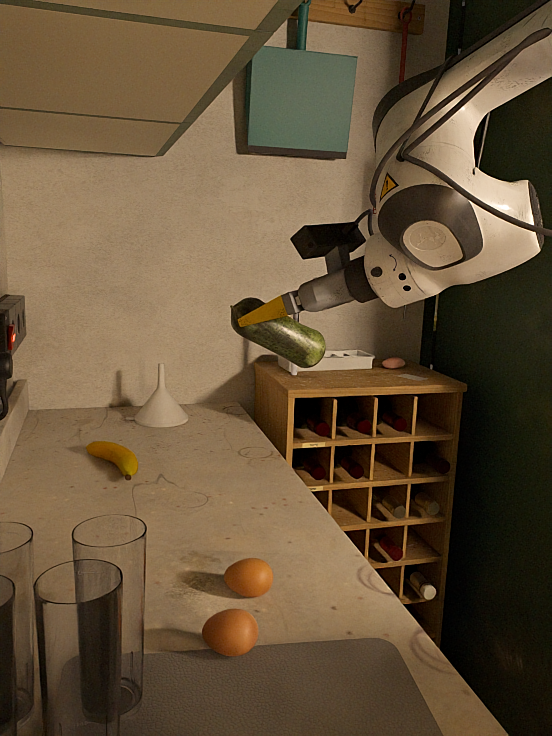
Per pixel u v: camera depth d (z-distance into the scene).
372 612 0.708
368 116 1.528
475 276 0.666
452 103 0.615
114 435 1.284
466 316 1.547
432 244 0.608
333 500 1.533
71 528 0.881
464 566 1.580
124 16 0.494
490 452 1.459
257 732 0.528
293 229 1.536
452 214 0.578
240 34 0.526
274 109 1.412
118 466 1.087
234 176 1.473
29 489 1.008
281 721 0.540
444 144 0.592
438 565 1.505
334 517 1.440
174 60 0.612
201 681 0.584
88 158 1.382
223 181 1.468
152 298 1.479
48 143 1.255
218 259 1.502
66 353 1.453
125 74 0.675
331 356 1.571
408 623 0.691
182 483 1.051
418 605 1.606
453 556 1.631
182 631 0.663
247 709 0.552
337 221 1.561
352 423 1.354
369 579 0.776
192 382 1.546
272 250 1.532
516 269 1.353
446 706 0.572
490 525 1.465
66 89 0.760
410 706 0.563
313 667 0.608
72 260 1.416
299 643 0.643
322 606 0.716
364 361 1.513
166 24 0.508
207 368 1.549
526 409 1.328
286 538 0.872
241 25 0.503
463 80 0.599
